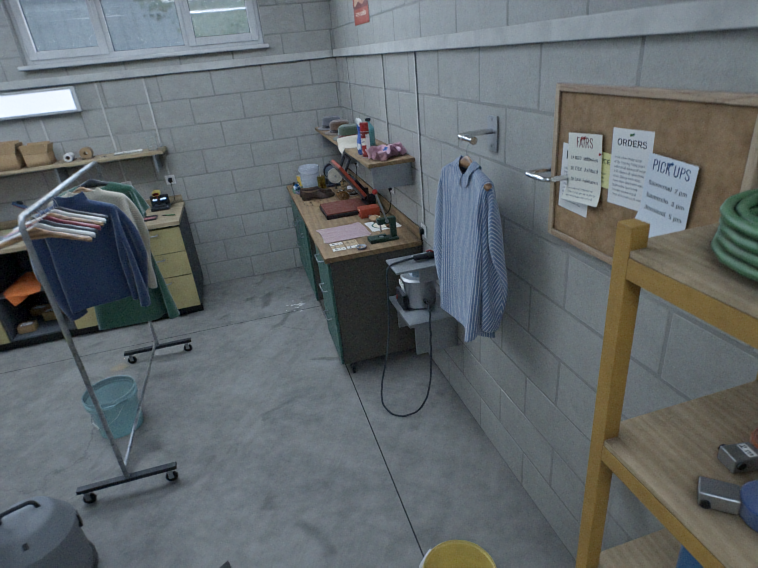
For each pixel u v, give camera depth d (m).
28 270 4.585
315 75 4.629
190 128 4.511
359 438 2.894
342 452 2.805
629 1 1.251
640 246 0.795
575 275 1.702
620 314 0.843
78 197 2.652
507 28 1.745
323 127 4.530
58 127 4.225
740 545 0.749
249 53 4.406
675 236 0.828
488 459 2.660
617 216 1.422
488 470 2.593
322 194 4.350
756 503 0.769
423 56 2.601
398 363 3.542
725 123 1.052
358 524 2.369
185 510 2.538
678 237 0.823
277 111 4.660
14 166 4.040
